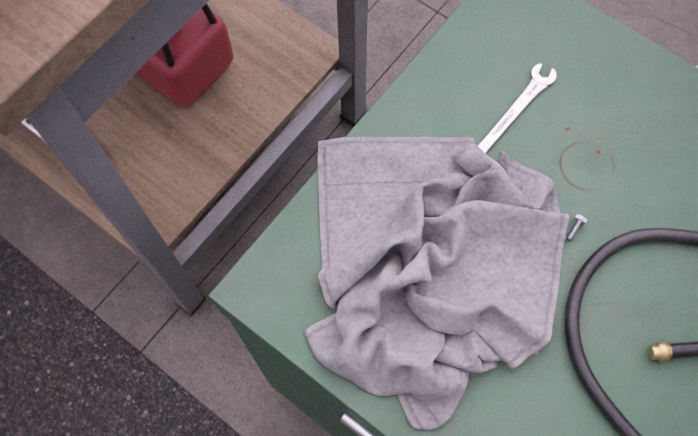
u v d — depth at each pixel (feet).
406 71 3.159
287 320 2.763
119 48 2.851
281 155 4.598
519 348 2.664
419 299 2.664
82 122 2.740
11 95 2.168
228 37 4.480
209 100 4.650
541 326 2.678
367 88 5.519
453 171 2.980
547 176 2.987
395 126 3.063
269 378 4.075
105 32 2.347
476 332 2.669
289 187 5.223
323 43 4.811
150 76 4.447
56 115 2.595
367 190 2.946
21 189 5.199
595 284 2.825
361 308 2.623
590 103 3.111
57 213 5.136
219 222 4.418
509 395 2.671
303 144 5.346
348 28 4.383
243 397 4.695
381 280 2.614
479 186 2.851
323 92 4.746
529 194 2.885
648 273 2.842
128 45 2.886
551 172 2.993
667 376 2.701
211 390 4.709
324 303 2.788
